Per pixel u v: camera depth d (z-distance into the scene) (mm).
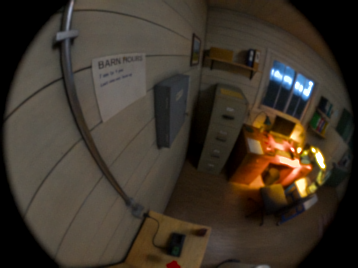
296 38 597
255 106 1629
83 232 183
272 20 589
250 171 1482
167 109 508
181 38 552
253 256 753
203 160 1785
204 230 545
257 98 1540
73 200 175
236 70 1427
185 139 1683
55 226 96
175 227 651
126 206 446
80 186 203
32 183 71
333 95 616
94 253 198
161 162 832
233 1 557
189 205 1500
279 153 1280
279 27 655
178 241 558
